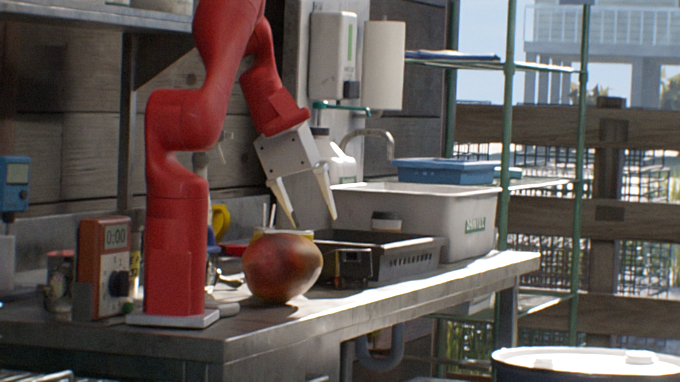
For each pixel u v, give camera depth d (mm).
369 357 4683
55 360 2661
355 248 3415
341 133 4772
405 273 3545
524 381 3485
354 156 4876
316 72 4504
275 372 2785
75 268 2650
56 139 3649
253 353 2627
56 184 3658
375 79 4767
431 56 4965
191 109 2615
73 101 3706
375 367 4672
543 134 6279
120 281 2681
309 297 3109
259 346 2647
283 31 4746
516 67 5345
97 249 2640
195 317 2625
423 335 6042
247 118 4553
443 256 3855
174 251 2629
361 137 4920
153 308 2636
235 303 2801
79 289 2645
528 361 3623
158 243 2634
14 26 3442
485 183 5140
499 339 4190
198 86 4269
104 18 3157
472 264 3871
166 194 2627
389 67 4766
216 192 4399
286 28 4474
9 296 2878
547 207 6282
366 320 3088
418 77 5842
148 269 2635
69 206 3714
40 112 3666
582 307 6251
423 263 3631
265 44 3164
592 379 3406
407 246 3501
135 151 3980
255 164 4617
